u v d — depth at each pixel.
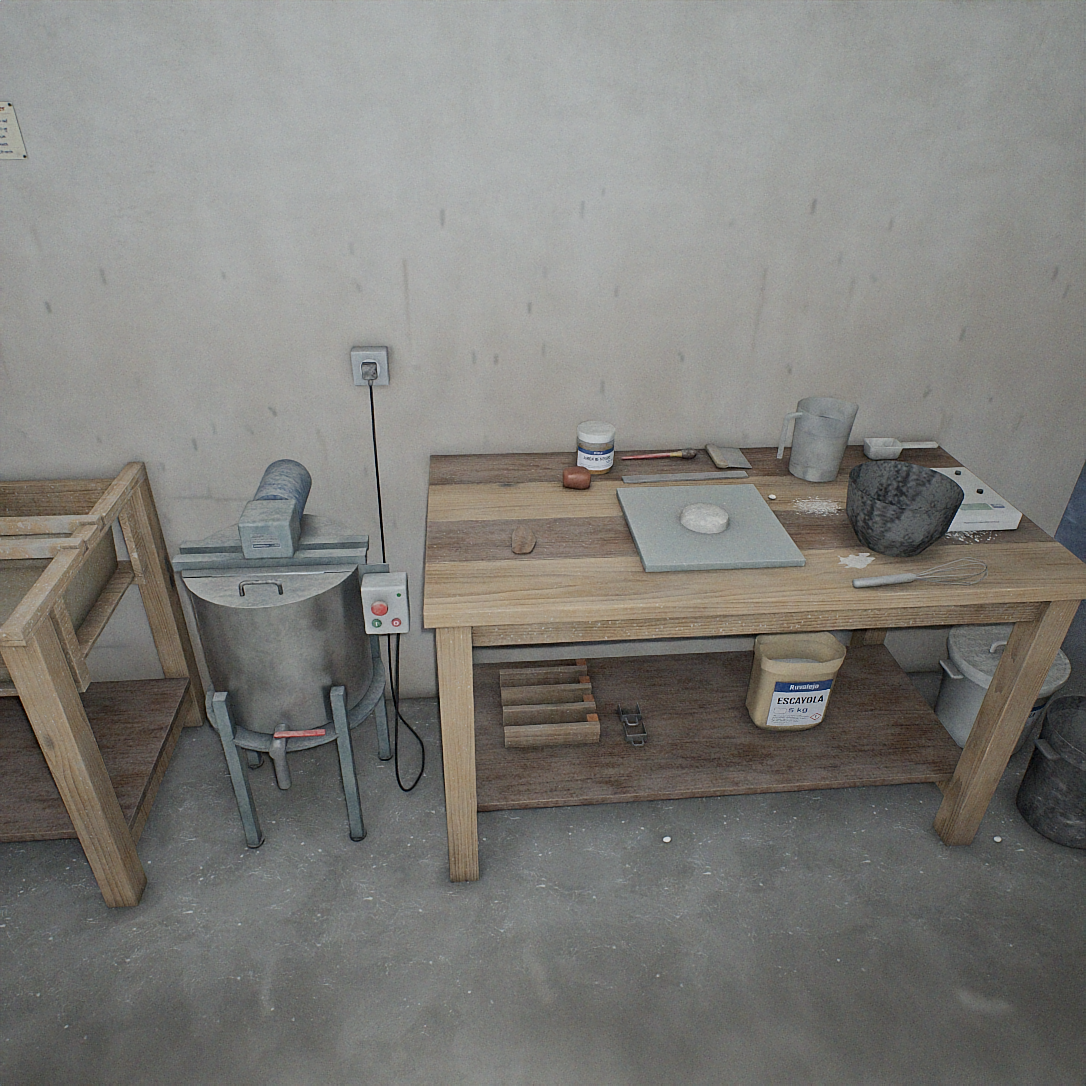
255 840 2.053
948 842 2.098
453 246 1.848
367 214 1.795
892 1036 1.696
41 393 1.931
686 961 1.827
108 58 1.599
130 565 2.030
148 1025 1.685
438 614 1.522
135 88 1.630
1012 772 2.331
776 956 1.841
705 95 1.737
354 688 1.926
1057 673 2.248
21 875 1.980
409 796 2.212
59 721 1.604
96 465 2.039
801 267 1.952
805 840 2.115
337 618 1.793
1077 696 2.144
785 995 1.765
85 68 1.604
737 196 1.852
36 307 1.829
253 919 1.893
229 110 1.666
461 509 1.863
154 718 2.177
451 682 1.651
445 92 1.687
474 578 1.622
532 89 1.700
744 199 1.857
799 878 2.017
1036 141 1.854
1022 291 2.039
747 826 2.149
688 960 1.829
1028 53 1.756
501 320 1.948
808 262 1.947
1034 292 2.043
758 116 1.769
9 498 2.010
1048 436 2.270
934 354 2.105
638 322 1.983
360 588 1.871
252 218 1.776
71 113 1.641
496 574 1.636
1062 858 2.083
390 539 2.235
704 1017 1.722
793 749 2.127
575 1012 1.725
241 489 2.112
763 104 1.758
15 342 1.864
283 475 1.902
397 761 2.093
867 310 2.025
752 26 1.679
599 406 2.089
